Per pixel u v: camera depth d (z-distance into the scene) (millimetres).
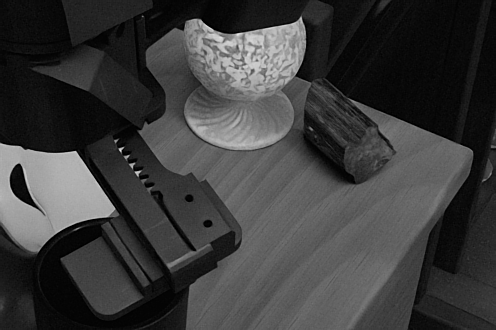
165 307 714
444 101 1640
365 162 847
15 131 455
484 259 2036
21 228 738
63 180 813
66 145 459
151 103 472
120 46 433
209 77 842
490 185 2014
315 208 846
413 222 842
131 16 413
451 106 1639
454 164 885
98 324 742
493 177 2028
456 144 900
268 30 826
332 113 851
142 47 462
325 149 854
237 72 831
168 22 462
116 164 464
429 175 875
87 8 394
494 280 2005
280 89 861
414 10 1750
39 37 403
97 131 459
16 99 436
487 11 1549
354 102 926
